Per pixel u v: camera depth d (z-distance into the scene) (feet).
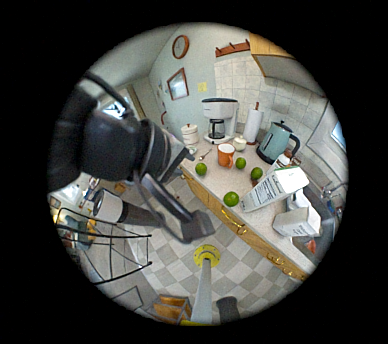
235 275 1.214
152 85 2.749
